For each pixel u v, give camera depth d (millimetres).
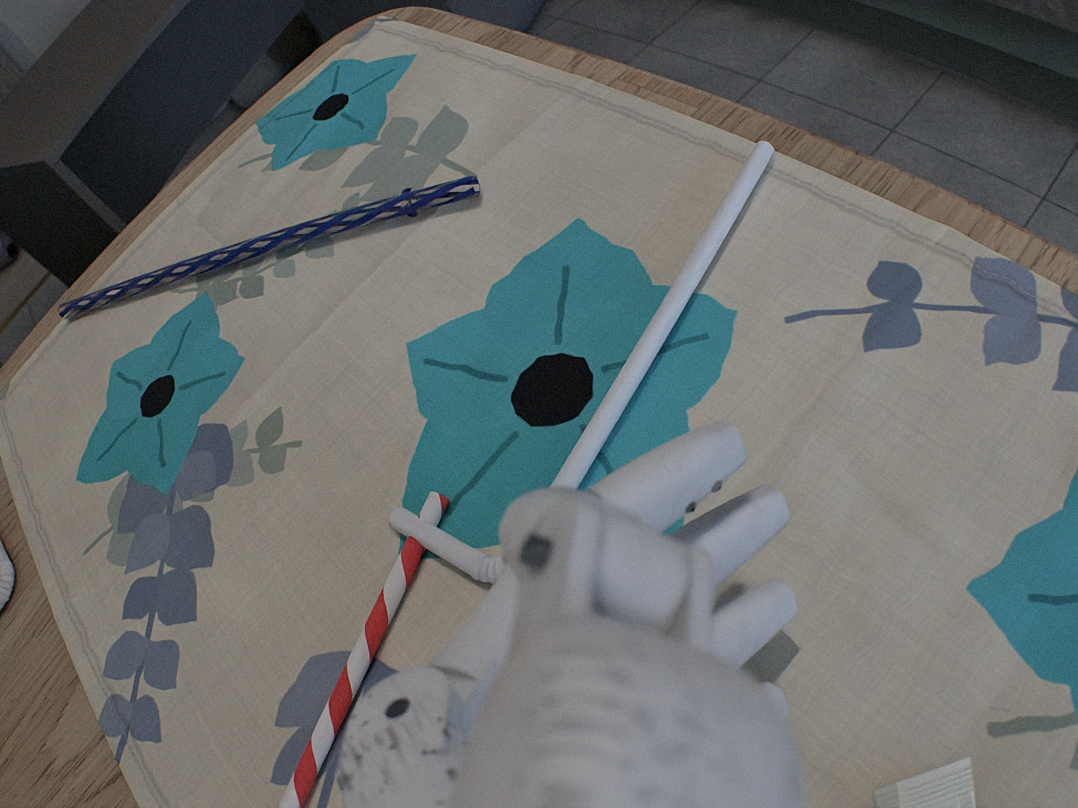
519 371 236
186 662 225
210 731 211
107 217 998
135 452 280
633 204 254
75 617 251
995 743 146
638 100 280
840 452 191
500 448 225
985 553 166
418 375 249
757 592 156
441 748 90
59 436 305
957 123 1351
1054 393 177
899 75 1458
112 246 367
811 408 198
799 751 160
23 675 248
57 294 2171
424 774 87
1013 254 200
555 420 224
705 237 228
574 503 67
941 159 1324
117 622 243
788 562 182
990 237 205
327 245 298
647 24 1800
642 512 133
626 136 272
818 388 200
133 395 298
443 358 249
